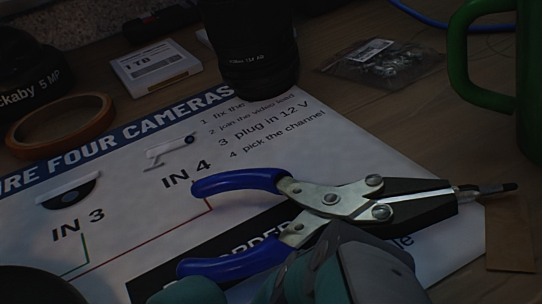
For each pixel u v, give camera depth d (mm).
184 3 600
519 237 221
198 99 416
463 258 218
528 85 239
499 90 322
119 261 271
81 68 555
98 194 331
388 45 388
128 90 455
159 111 415
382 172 280
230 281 239
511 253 215
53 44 628
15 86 458
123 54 561
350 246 96
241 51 357
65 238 300
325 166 297
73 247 290
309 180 290
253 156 325
